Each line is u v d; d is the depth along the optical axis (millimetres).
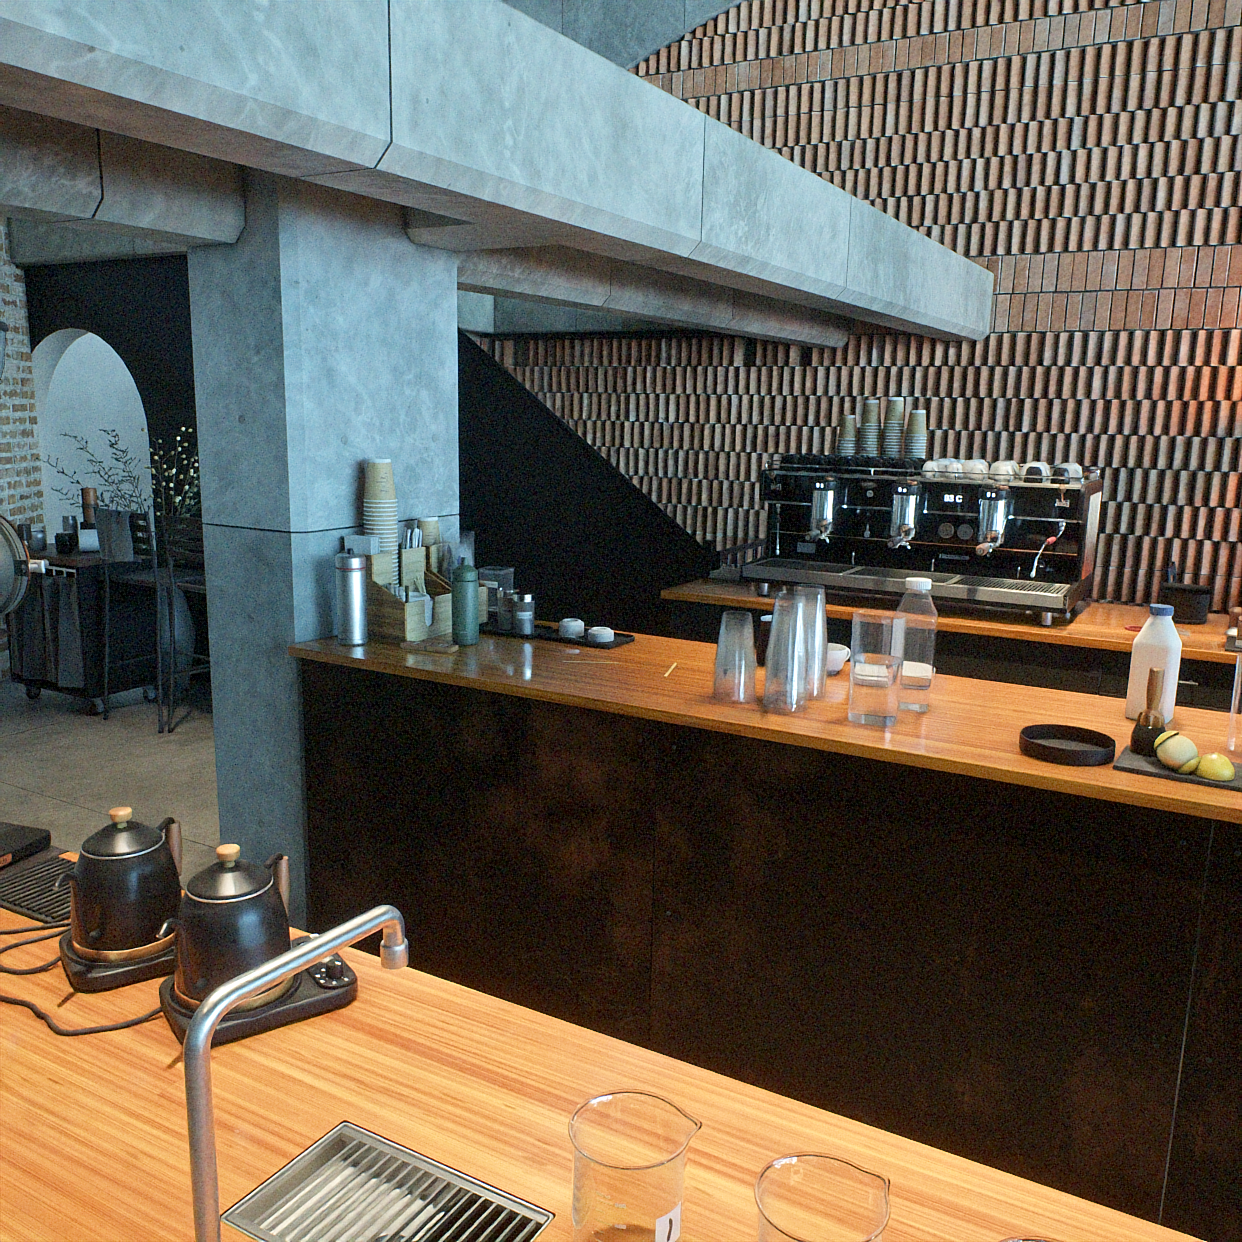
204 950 1158
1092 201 5920
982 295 5993
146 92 1537
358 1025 1200
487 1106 1066
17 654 5604
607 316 7257
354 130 1847
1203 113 5565
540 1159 992
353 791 2780
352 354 2857
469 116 2099
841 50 6399
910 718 2225
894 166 6384
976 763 1948
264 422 2766
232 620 2946
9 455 6193
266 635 2889
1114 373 5968
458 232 2900
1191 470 5885
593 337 7503
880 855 2097
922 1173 984
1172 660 2189
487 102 2141
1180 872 1835
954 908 2041
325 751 2807
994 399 6308
